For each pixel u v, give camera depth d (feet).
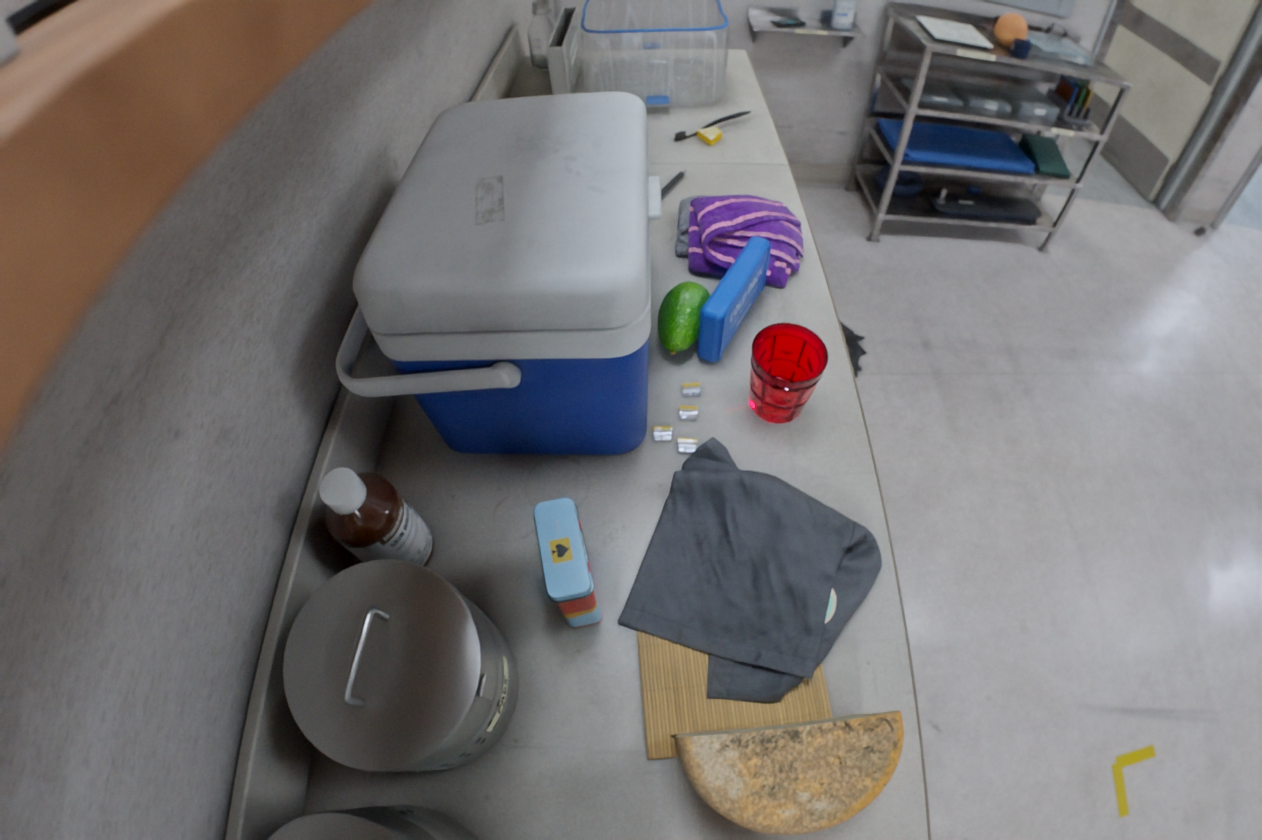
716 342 2.195
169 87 0.198
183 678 1.063
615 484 2.016
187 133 0.216
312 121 1.674
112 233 0.179
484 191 1.643
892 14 5.595
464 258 1.455
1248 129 5.817
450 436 2.009
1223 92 5.771
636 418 1.920
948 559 4.578
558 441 2.005
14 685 0.613
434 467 2.089
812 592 1.649
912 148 6.387
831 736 1.152
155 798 0.871
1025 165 6.180
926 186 7.228
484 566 1.848
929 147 6.415
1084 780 3.218
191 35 0.205
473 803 1.384
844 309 6.455
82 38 0.188
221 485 1.303
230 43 0.234
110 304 0.938
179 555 1.122
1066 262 6.896
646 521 1.925
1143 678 3.614
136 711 0.893
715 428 2.135
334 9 0.328
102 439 0.917
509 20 4.110
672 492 1.942
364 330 1.893
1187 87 6.370
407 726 1.151
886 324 6.288
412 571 1.397
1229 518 4.355
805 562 1.714
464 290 1.407
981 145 6.492
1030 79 6.109
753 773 1.121
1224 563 4.074
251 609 1.373
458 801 1.387
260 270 1.477
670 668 1.611
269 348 1.535
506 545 1.892
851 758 1.115
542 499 1.993
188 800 0.968
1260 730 2.994
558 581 1.427
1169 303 6.357
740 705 1.528
